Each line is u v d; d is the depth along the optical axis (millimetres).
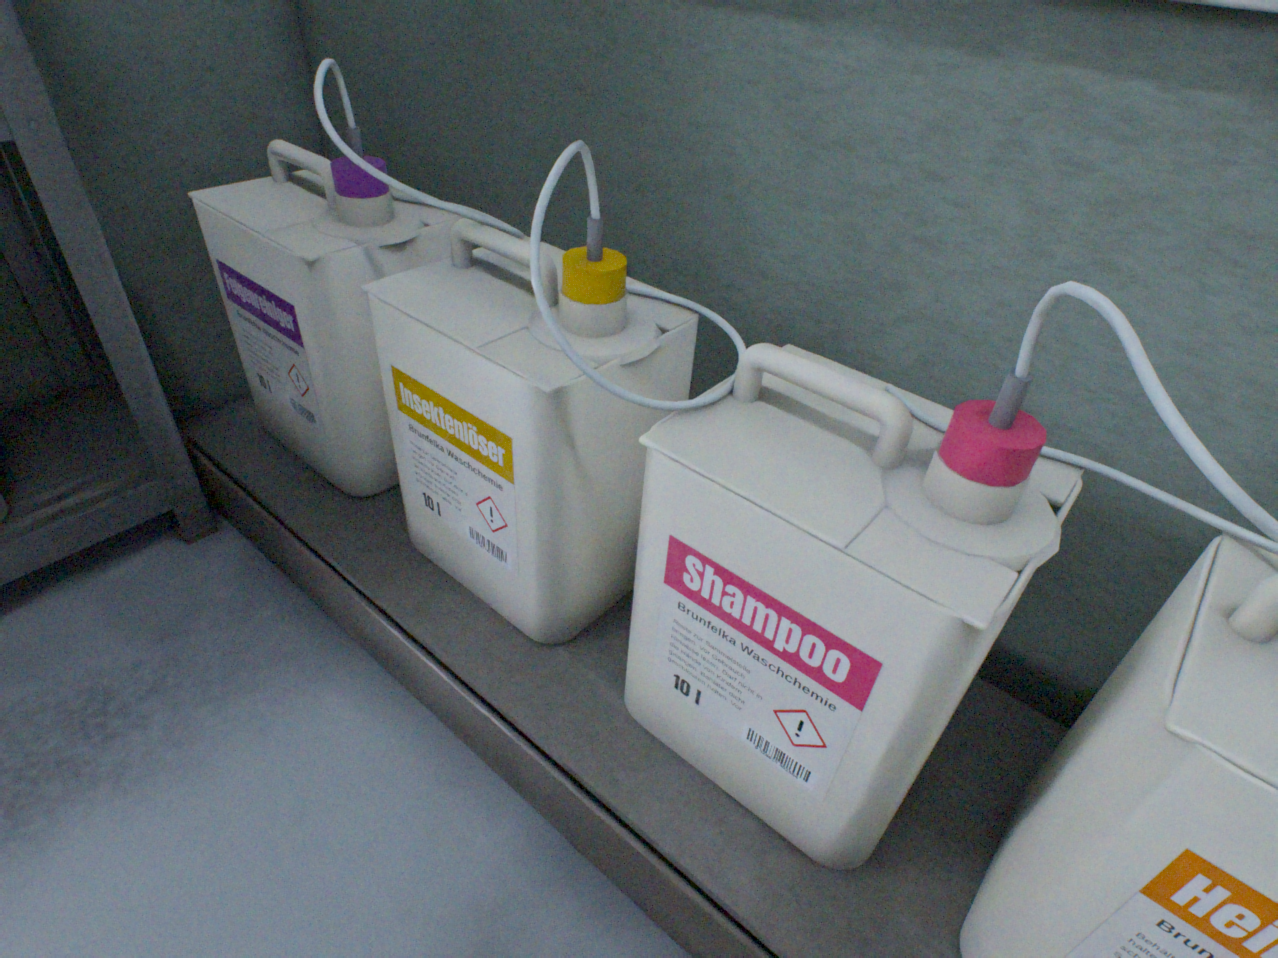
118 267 931
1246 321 464
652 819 559
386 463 813
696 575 477
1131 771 347
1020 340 556
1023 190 511
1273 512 500
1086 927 395
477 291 609
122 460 847
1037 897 416
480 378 540
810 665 445
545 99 752
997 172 517
